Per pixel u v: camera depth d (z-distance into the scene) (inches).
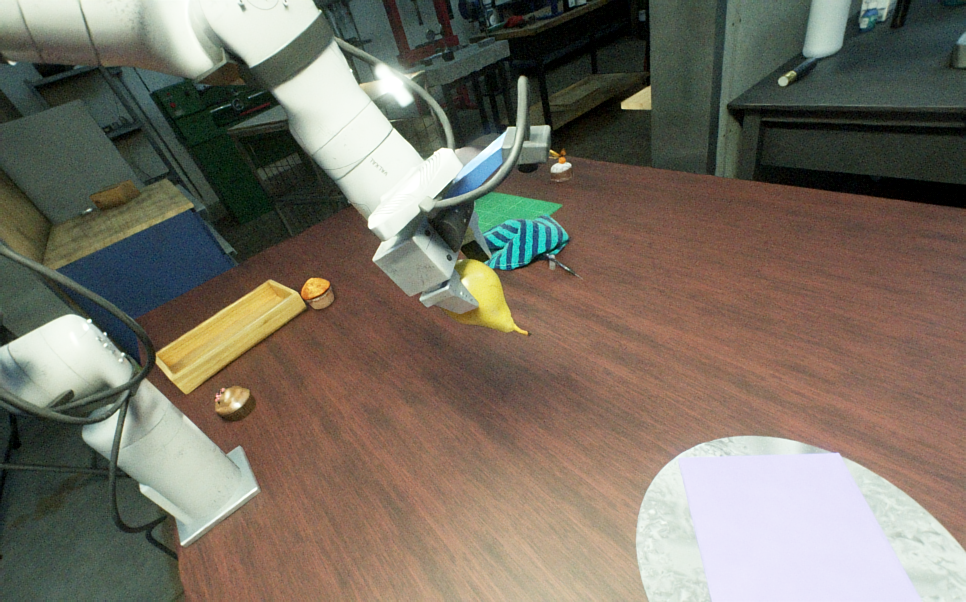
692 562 18.05
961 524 16.89
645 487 20.98
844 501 18.06
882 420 20.66
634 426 23.66
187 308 48.91
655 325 29.07
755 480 19.55
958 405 20.33
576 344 29.53
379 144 13.98
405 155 14.54
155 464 22.56
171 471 23.17
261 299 44.06
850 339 24.52
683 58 40.27
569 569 19.05
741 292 29.46
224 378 36.65
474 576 19.79
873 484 18.61
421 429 27.16
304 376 34.17
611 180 47.39
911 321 24.44
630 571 18.42
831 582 16.15
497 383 28.56
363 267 46.01
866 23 48.64
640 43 235.69
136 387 20.98
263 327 39.32
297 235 57.83
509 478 23.11
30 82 124.88
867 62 42.03
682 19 38.54
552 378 27.73
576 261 37.13
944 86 34.32
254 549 23.60
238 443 30.22
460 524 21.83
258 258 55.04
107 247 61.00
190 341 40.20
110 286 62.67
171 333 45.23
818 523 17.69
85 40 10.21
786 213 35.04
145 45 11.00
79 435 87.26
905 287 26.38
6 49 9.78
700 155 44.18
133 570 60.11
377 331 36.42
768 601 16.17
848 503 17.97
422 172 13.40
